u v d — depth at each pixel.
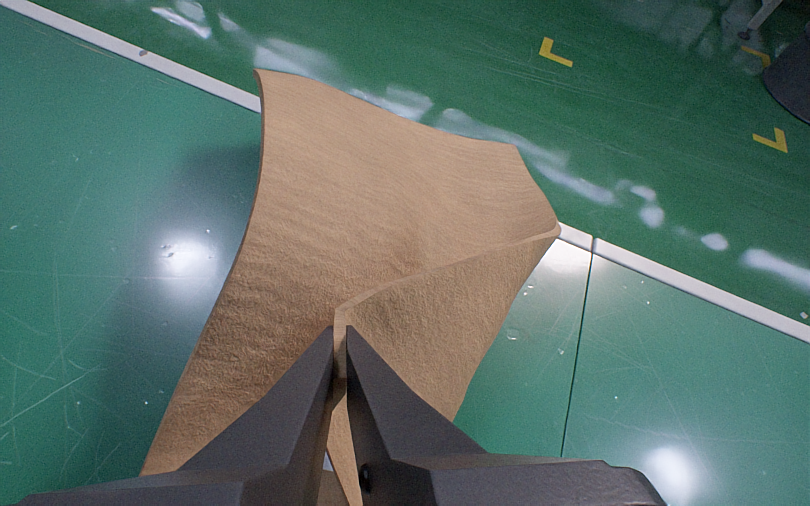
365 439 0.091
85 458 0.139
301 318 0.132
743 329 0.209
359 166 0.161
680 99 1.756
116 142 0.203
